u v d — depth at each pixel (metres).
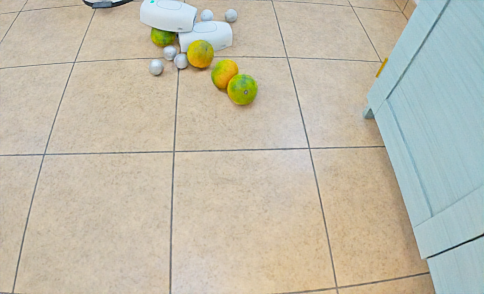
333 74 0.883
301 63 0.899
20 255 0.552
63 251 0.567
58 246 0.571
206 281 0.559
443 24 0.454
